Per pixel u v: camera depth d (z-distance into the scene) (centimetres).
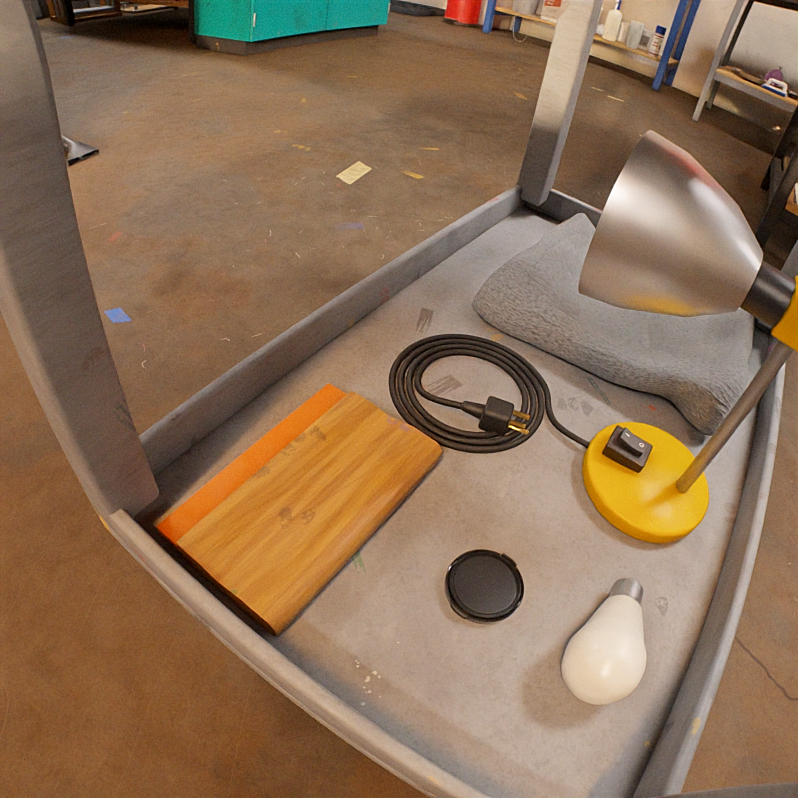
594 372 56.2
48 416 29.6
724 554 43.6
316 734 43.6
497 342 59.5
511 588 39.1
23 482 56.1
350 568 39.6
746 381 51.5
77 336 25.5
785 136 159.0
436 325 60.2
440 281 66.1
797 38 246.3
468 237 72.0
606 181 140.9
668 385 52.0
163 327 77.5
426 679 34.4
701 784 41.8
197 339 76.6
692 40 280.9
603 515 44.9
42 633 44.7
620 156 160.5
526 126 164.8
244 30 192.3
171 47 213.4
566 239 69.8
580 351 55.6
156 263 88.4
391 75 191.0
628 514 43.5
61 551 51.4
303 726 44.0
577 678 31.6
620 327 61.5
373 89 173.3
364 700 32.9
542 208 82.9
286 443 44.6
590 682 30.9
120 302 80.4
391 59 213.1
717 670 31.5
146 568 37.7
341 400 47.5
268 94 159.8
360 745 29.8
